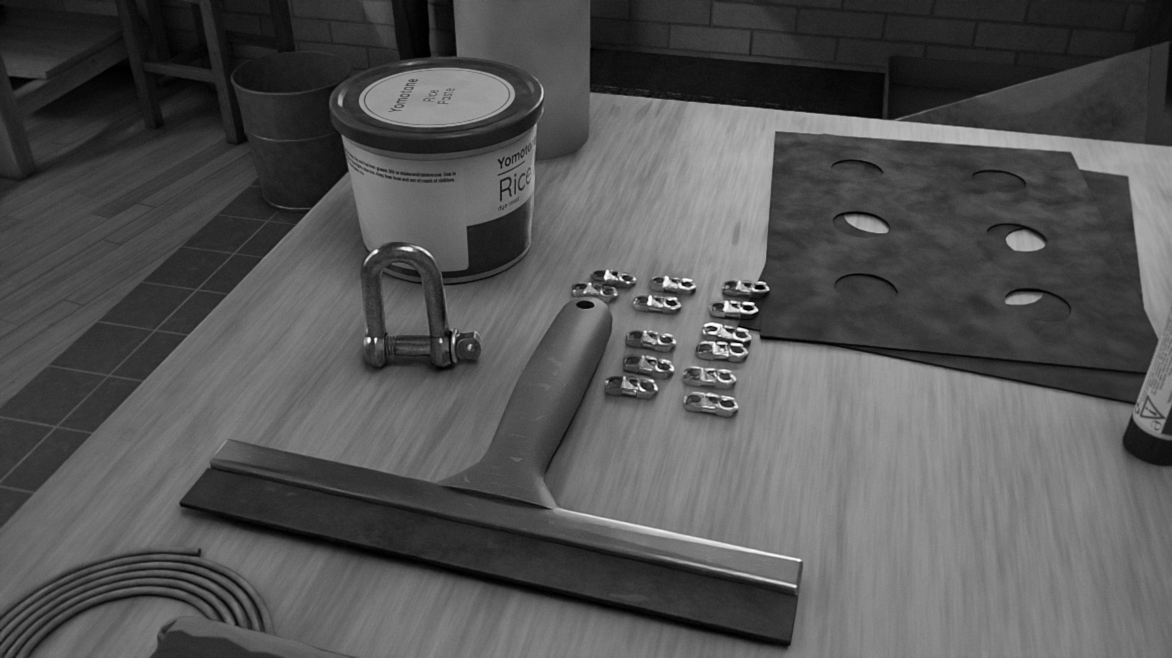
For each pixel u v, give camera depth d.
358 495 0.443
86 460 0.477
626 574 0.412
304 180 2.436
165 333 2.084
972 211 0.665
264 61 2.493
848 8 2.646
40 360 2.012
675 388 0.520
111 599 0.410
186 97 3.068
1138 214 0.667
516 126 0.558
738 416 0.503
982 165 0.719
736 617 0.396
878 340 0.550
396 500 0.439
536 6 0.672
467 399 0.513
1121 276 0.601
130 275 2.264
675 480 0.466
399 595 0.413
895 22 2.637
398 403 0.511
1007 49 2.608
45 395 1.922
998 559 0.428
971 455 0.480
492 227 0.586
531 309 0.578
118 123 2.917
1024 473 0.470
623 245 0.635
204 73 2.723
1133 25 2.510
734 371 0.532
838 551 0.432
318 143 2.395
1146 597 0.412
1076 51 2.572
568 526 0.427
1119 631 0.398
